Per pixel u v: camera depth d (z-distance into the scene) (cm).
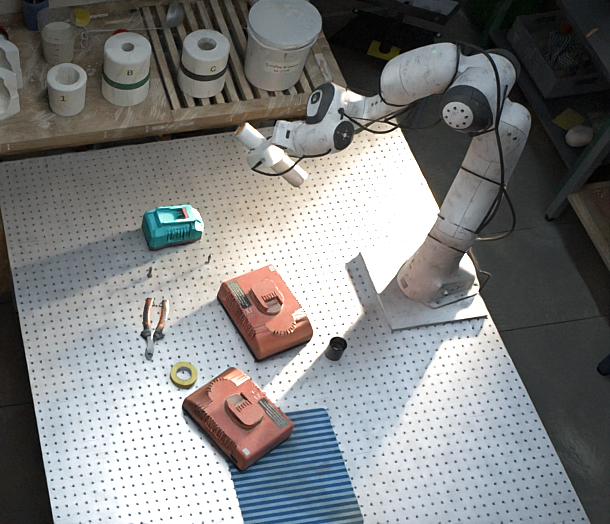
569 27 377.4
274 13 260.5
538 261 344.1
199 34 264.2
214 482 214.3
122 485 214.2
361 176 261.6
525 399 224.6
